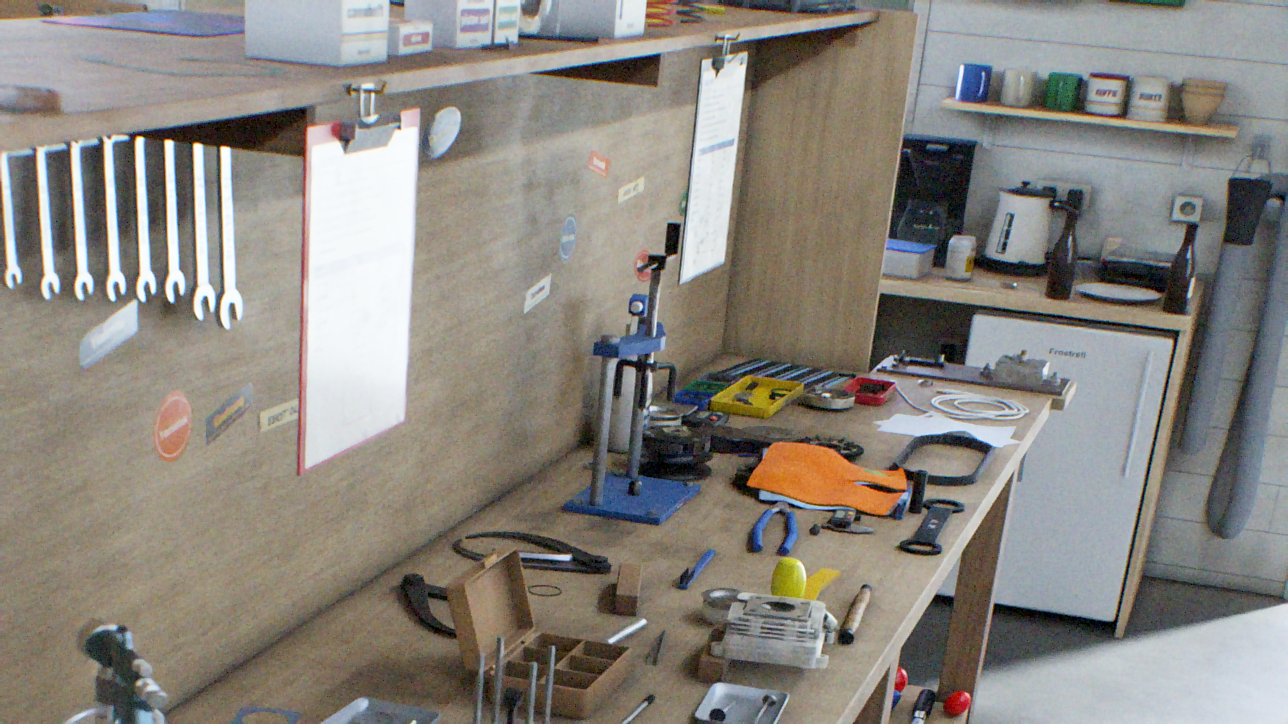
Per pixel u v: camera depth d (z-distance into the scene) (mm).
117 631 1665
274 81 1669
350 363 1829
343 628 2427
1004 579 5251
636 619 2536
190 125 1760
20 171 1690
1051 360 4996
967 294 4969
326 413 1804
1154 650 5158
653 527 2910
